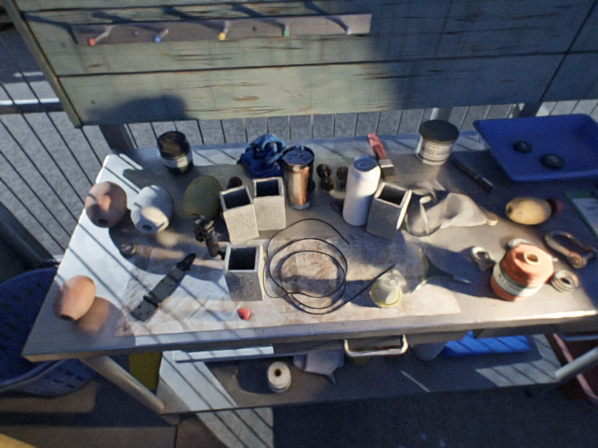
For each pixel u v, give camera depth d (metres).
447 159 1.003
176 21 0.816
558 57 0.953
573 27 0.896
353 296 0.729
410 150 1.037
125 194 0.867
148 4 0.792
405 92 1.002
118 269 0.782
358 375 1.247
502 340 1.300
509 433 1.326
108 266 0.787
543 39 0.914
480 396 1.410
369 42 0.889
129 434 1.341
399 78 0.968
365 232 0.840
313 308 0.711
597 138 1.014
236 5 0.806
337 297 0.728
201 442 1.321
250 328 0.689
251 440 1.323
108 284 0.758
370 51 0.907
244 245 0.678
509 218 0.862
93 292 0.712
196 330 0.687
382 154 1.000
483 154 1.020
